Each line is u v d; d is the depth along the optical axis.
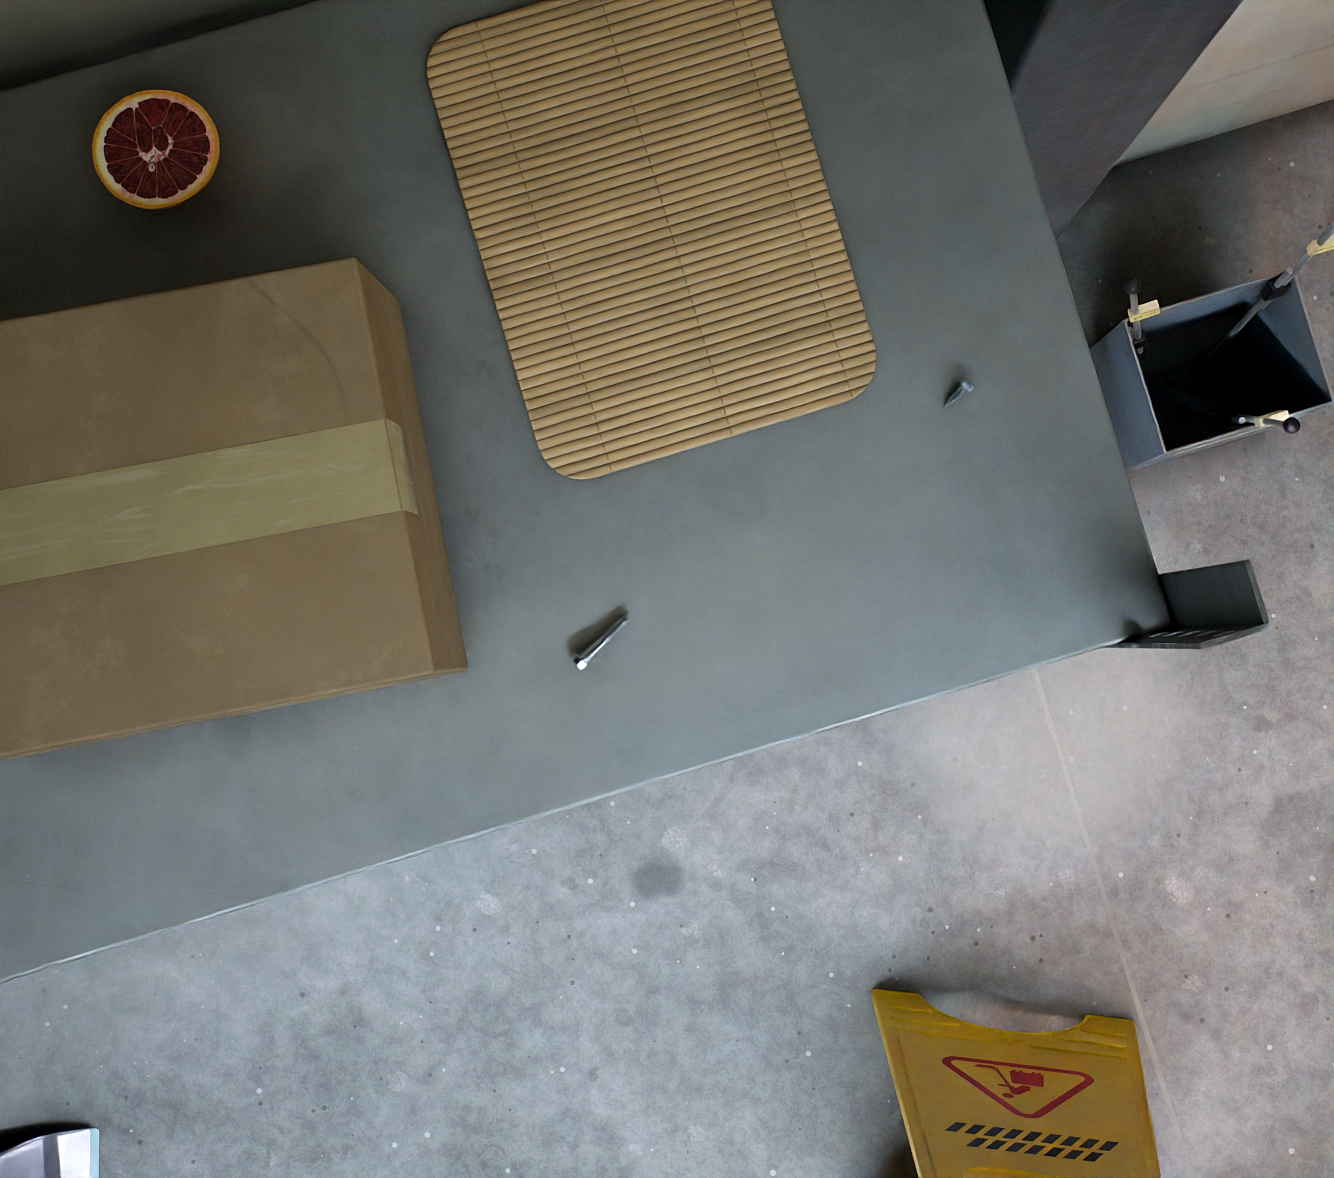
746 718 1.410
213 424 1.255
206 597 1.251
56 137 1.421
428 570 1.306
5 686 1.250
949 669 1.411
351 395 1.255
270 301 1.257
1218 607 1.278
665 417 1.412
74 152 1.420
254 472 1.253
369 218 1.420
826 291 1.415
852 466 1.415
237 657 1.250
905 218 1.420
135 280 1.418
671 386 1.413
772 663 1.411
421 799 1.407
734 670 1.411
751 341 1.414
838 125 1.422
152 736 1.408
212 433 1.254
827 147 1.422
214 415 1.255
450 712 1.409
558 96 1.419
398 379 1.336
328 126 1.421
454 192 1.420
